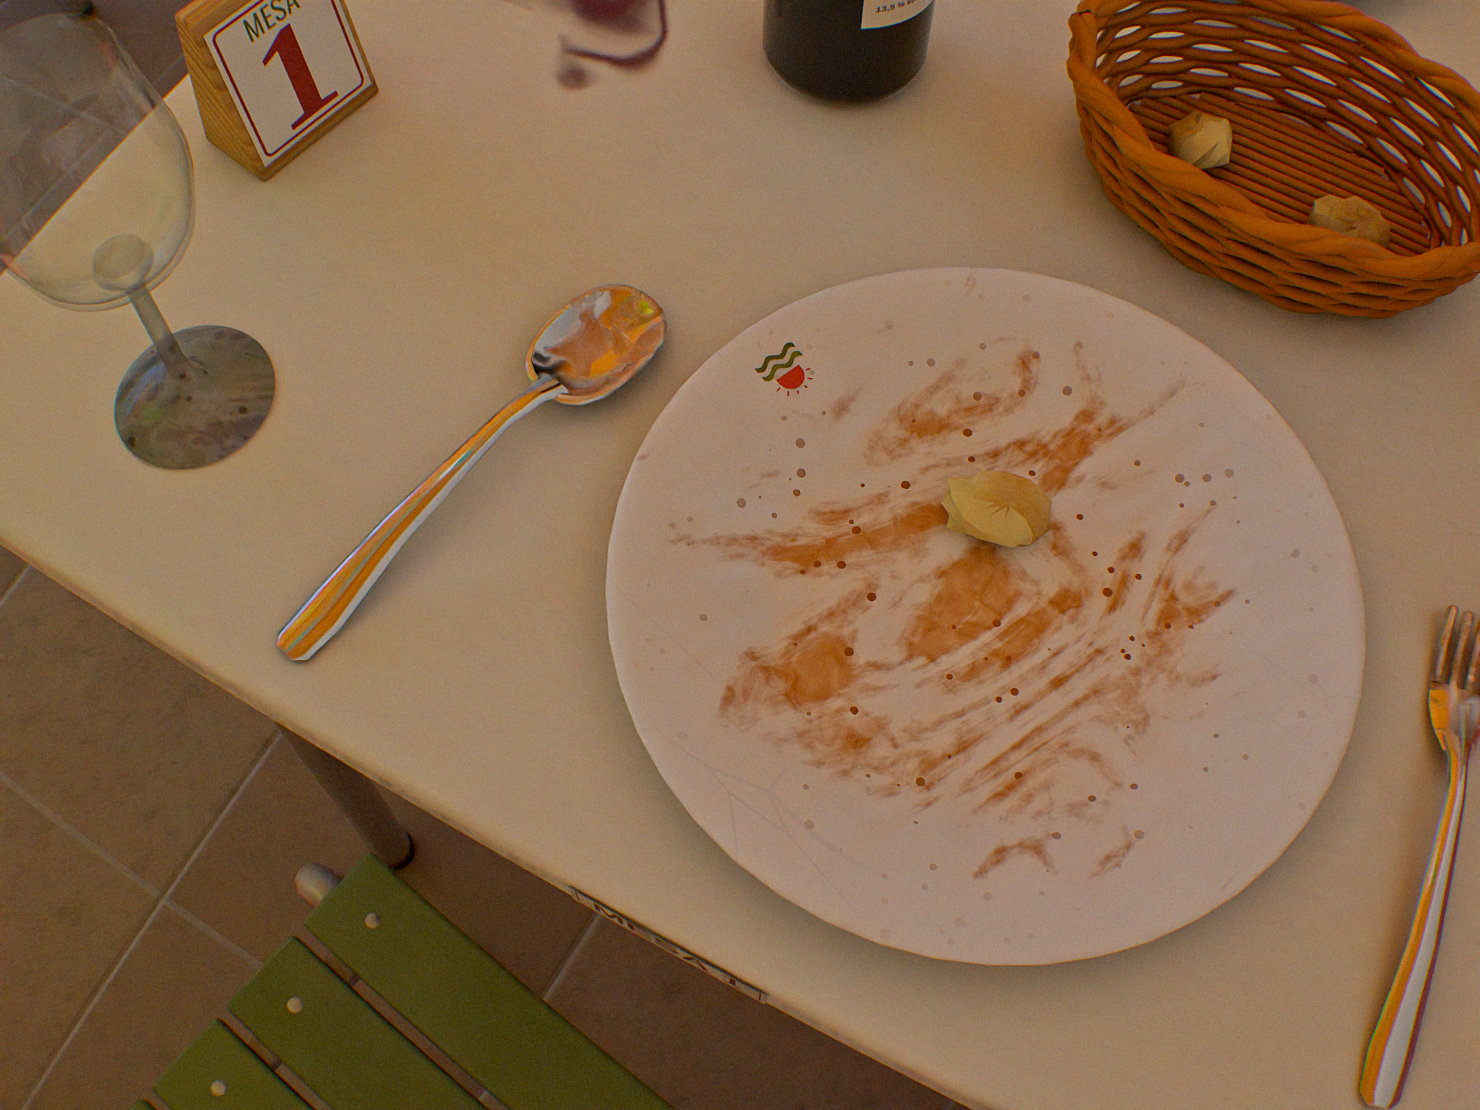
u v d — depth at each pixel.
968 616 0.516
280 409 0.563
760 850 0.463
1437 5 0.682
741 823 0.467
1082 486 0.540
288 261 0.595
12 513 0.542
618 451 0.555
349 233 0.602
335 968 0.767
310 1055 0.733
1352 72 0.602
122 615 0.528
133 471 0.551
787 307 0.555
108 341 0.578
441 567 0.533
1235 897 0.480
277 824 1.245
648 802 0.495
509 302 0.586
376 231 0.602
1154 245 0.603
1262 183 0.613
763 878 0.459
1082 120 0.585
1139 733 0.497
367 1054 0.734
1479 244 0.530
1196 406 0.543
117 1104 1.130
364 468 0.551
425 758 0.501
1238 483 0.530
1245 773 0.479
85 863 1.224
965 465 0.543
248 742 1.278
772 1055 1.164
